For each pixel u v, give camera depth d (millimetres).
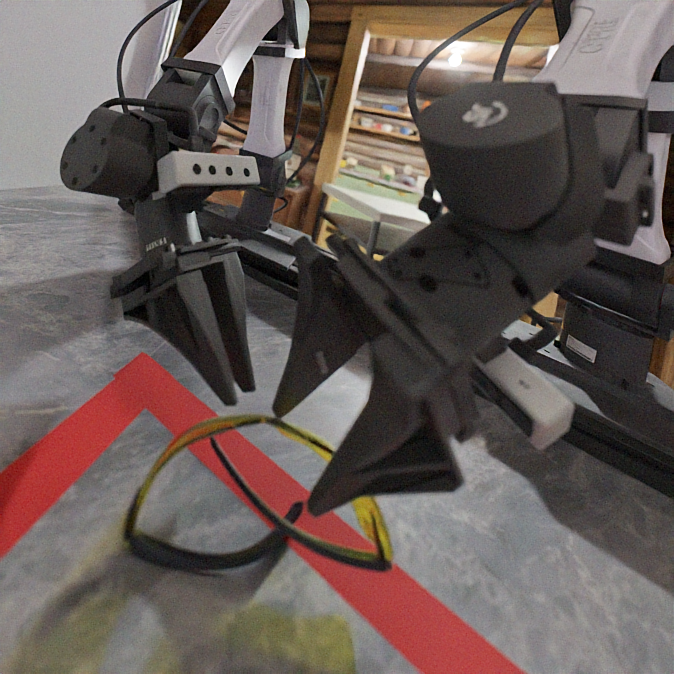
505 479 235
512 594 168
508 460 253
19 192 558
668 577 196
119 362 252
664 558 207
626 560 200
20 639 118
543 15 1403
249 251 447
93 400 215
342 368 312
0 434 182
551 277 149
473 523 199
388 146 4299
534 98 140
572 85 211
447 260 157
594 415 273
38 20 546
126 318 247
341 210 3932
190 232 255
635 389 304
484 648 146
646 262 291
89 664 116
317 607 145
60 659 116
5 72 516
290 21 421
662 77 274
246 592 144
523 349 193
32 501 156
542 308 1264
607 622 167
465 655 142
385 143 4325
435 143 148
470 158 136
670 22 235
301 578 154
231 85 336
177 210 253
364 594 153
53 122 610
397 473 152
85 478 171
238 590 144
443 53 2721
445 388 110
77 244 425
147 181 255
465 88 172
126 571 141
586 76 211
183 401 232
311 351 187
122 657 119
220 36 340
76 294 322
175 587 140
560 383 306
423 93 4150
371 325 159
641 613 174
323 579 155
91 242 441
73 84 633
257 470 197
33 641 118
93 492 166
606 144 170
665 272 284
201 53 331
